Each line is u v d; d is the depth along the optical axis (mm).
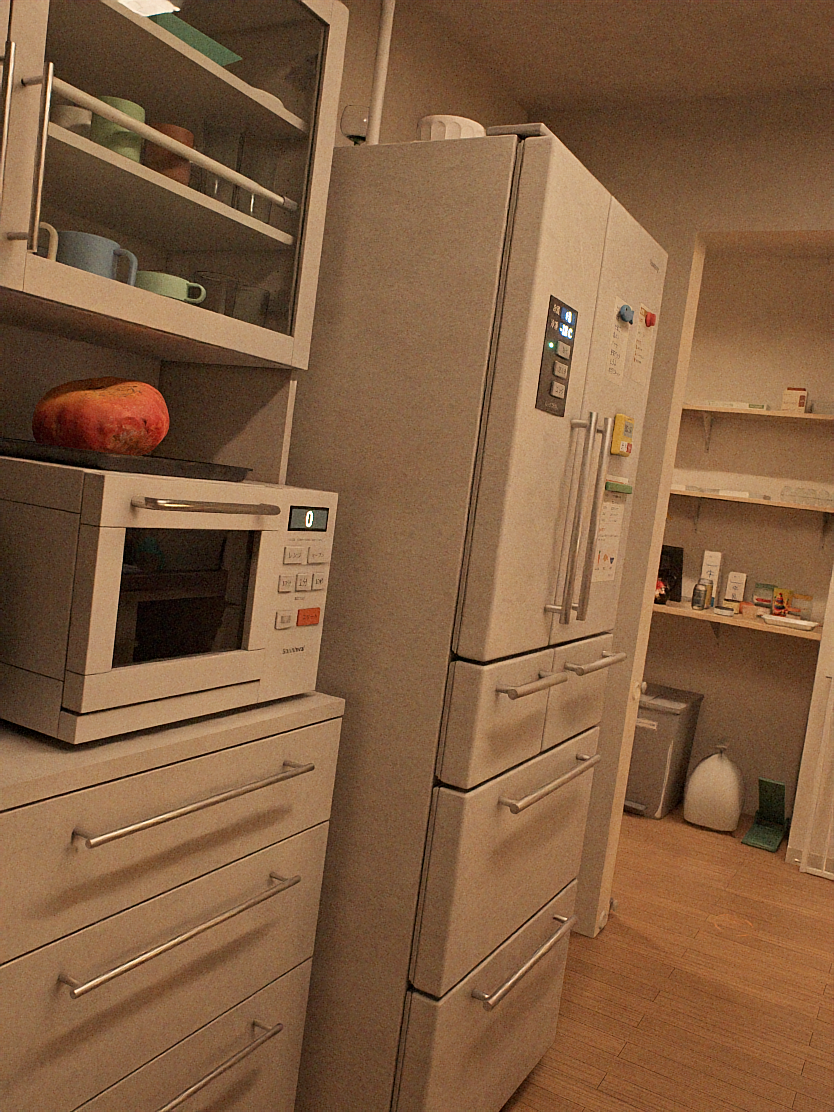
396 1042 1534
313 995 1613
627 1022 2346
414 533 1512
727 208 2577
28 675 1136
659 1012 2411
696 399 4231
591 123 2763
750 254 4063
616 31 2292
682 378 2713
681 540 4267
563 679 1642
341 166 1576
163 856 1205
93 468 1161
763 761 4100
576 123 2786
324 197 1532
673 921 2957
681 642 4269
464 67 2498
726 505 4170
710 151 2598
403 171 1518
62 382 1522
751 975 2670
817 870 3489
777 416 3846
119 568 1111
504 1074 1821
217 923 1252
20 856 1008
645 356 1920
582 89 2640
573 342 1566
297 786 1447
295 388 1573
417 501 1509
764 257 4082
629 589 2715
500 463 1438
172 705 1232
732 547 4158
